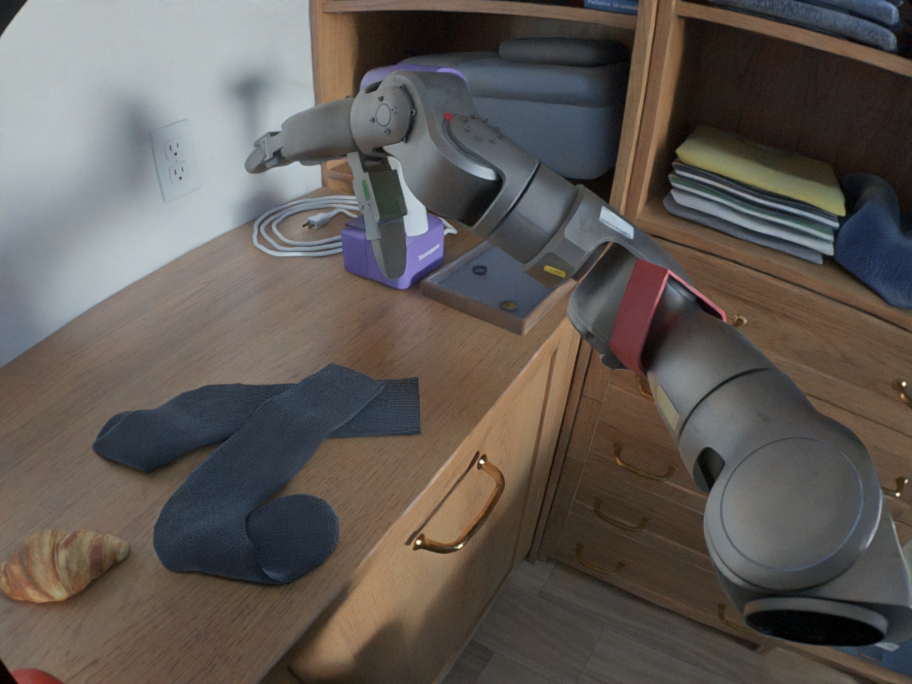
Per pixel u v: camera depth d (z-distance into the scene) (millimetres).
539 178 282
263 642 307
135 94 557
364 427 465
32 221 497
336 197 900
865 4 402
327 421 454
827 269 616
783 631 168
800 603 139
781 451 171
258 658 297
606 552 1121
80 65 471
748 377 210
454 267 685
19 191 468
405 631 618
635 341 280
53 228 528
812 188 595
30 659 260
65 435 436
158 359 538
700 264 657
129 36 509
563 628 1156
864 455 152
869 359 584
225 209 780
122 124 560
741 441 190
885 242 568
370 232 362
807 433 170
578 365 866
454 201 289
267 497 400
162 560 335
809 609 135
